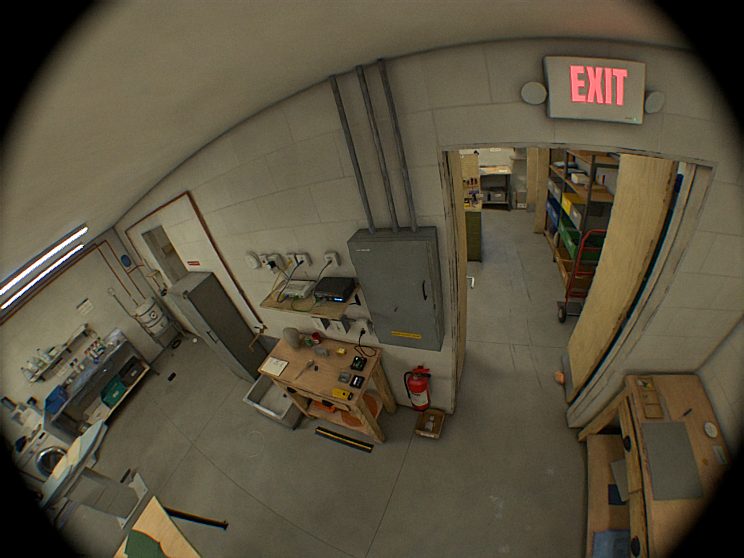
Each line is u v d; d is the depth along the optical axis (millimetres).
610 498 871
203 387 2818
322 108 816
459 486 1466
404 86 676
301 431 2144
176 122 505
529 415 1745
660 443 601
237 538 1288
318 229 1224
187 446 2081
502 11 288
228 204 1355
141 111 315
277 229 1333
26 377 1417
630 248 957
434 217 960
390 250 987
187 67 263
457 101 651
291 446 2021
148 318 3164
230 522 1406
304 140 933
